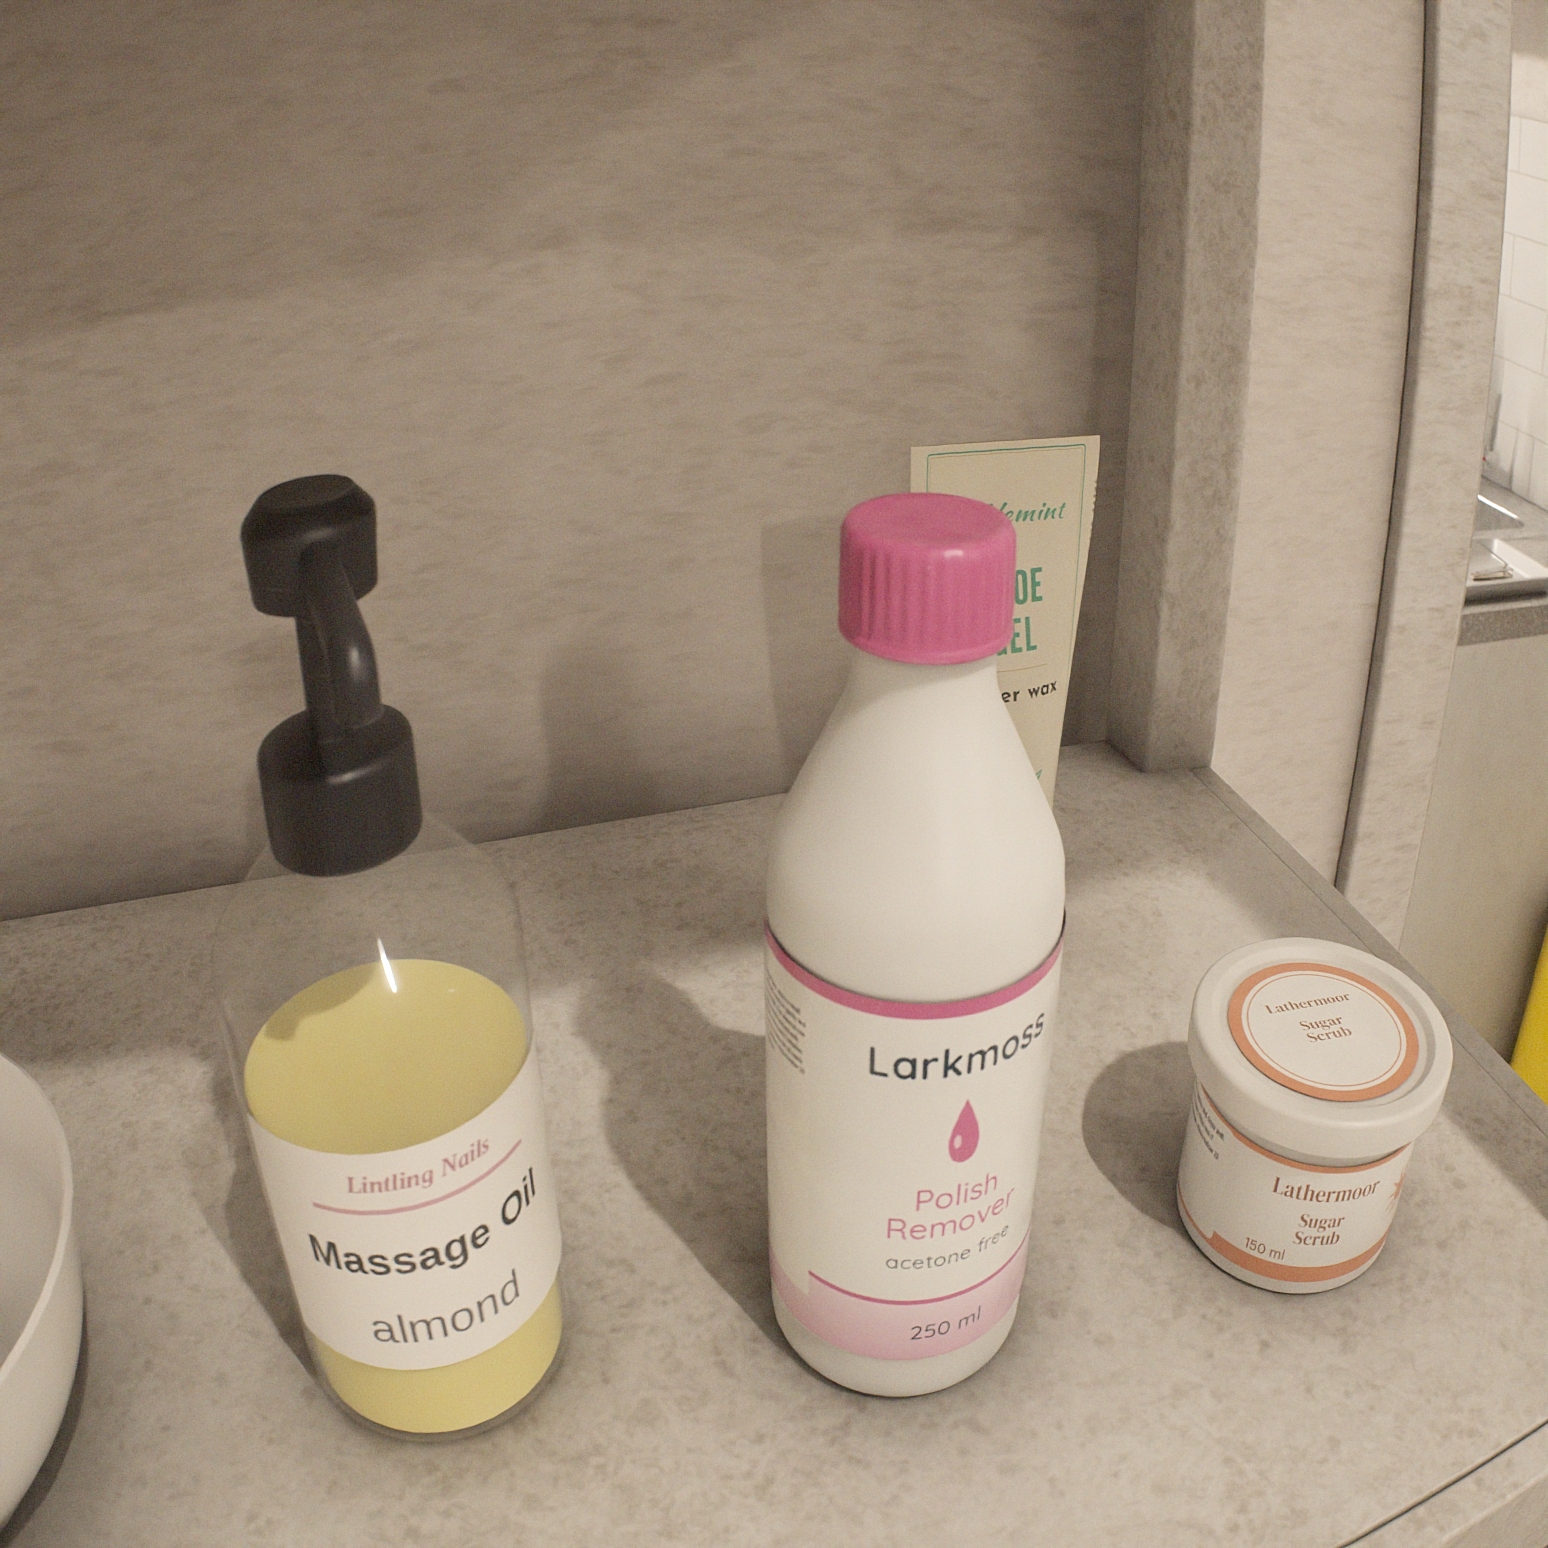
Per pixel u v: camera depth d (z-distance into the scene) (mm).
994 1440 278
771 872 258
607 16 413
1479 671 1656
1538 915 1909
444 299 434
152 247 392
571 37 412
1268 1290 310
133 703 449
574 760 515
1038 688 400
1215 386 476
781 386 484
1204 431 482
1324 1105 288
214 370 416
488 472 462
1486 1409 269
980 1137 257
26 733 438
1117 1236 329
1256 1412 278
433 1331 257
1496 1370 279
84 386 401
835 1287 275
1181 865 476
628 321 458
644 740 521
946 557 225
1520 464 2081
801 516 506
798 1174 271
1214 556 504
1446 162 517
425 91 404
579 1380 291
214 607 447
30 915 463
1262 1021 314
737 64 433
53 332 390
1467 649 1633
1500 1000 1955
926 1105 250
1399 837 661
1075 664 569
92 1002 399
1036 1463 272
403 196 416
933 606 228
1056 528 395
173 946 428
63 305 388
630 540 489
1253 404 548
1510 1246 312
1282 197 514
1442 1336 290
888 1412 285
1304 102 500
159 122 377
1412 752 641
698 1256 325
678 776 531
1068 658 407
